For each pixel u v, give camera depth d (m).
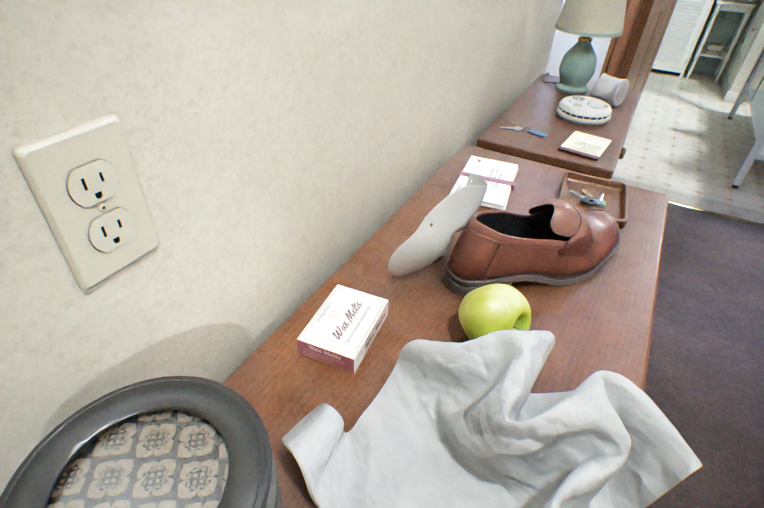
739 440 1.354
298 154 0.522
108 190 0.326
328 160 0.581
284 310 0.607
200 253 0.437
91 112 0.305
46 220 0.301
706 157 2.882
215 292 0.474
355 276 0.629
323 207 0.608
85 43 0.288
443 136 0.931
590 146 1.030
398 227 0.725
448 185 0.836
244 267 0.503
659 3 2.247
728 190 2.553
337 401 0.473
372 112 0.640
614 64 2.177
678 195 2.491
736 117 3.454
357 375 0.499
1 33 0.250
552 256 0.601
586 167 0.972
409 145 0.793
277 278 0.567
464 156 0.932
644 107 3.563
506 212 0.610
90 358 0.368
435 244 0.565
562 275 0.624
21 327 0.311
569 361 0.524
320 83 0.514
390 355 0.522
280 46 0.440
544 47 1.513
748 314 1.776
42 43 0.268
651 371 1.544
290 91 0.474
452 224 0.566
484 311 0.489
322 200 0.600
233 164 0.437
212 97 0.389
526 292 0.614
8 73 0.258
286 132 0.490
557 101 1.271
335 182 0.614
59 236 0.309
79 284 0.336
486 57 1.008
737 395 1.479
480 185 0.626
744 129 3.270
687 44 4.063
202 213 0.422
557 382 0.500
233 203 0.454
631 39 2.138
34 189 0.287
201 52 0.365
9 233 0.286
